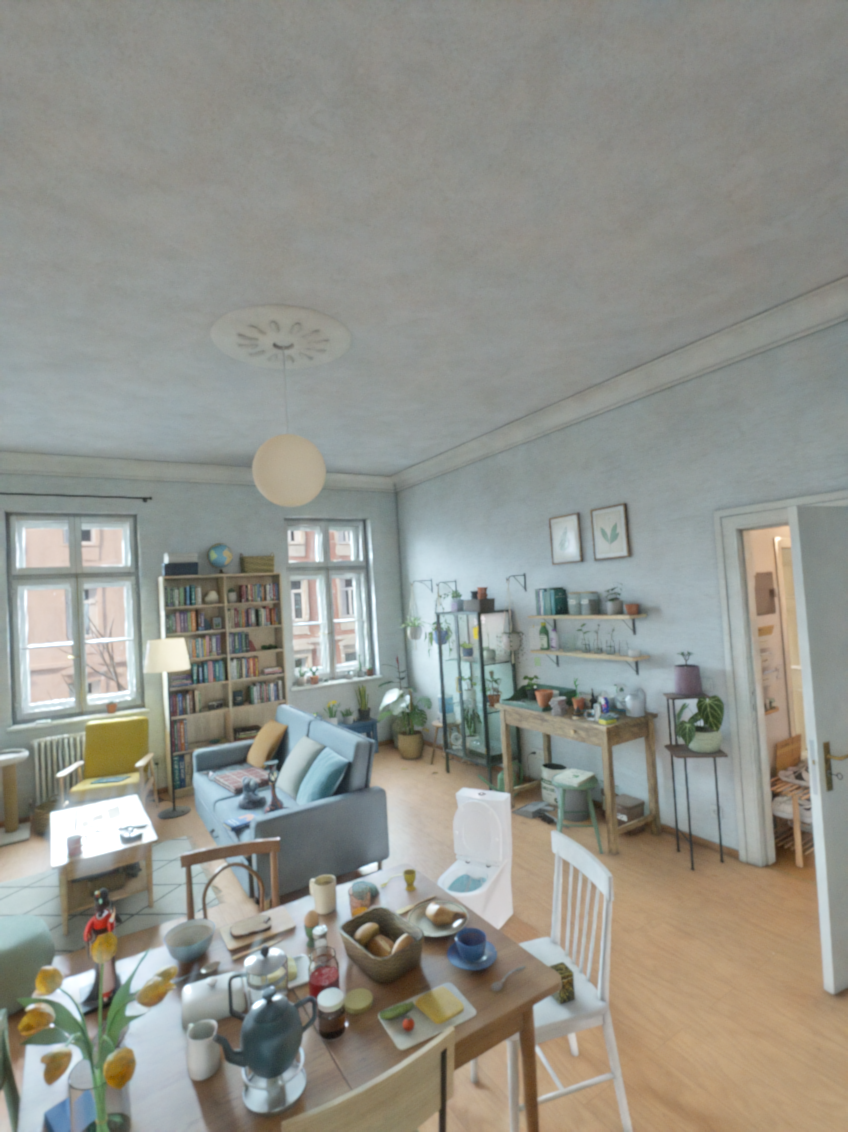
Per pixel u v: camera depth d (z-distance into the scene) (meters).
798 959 2.536
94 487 5.342
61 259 2.277
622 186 2.061
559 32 1.459
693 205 2.188
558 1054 2.110
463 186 2.017
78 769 4.762
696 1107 1.848
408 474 6.705
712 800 3.652
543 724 4.208
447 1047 1.221
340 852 3.371
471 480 5.771
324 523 6.701
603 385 4.121
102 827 3.534
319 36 1.432
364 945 1.636
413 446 5.571
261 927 1.775
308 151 1.812
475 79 1.586
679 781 3.854
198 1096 1.181
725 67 1.584
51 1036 0.945
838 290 2.870
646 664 4.056
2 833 4.557
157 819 4.779
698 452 3.665
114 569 5.456
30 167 1.790
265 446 2.965
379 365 3.562
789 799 3.448
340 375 3.683
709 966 2.538
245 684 5.941
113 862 3.246
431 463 6.238
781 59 1.564
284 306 2.766
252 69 1.512
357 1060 1.257
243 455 5.506
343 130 1.737
